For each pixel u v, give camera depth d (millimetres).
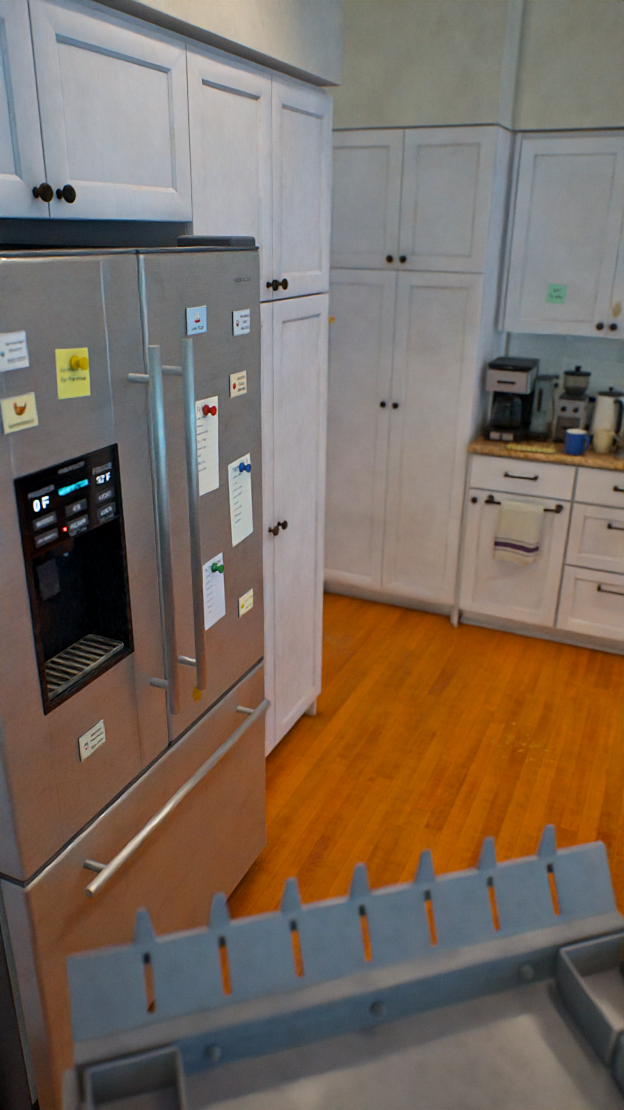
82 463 1347
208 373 1665
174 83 1703
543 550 3609
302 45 2117
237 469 1846
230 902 2310
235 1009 848
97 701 1505
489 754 2981
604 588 3553
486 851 941
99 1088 797
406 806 2706
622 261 3354
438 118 3206
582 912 969
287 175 2231
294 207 2300
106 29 1495
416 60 3167
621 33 3074
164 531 1505
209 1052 828
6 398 1173
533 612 3722
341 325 3673
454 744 3036
